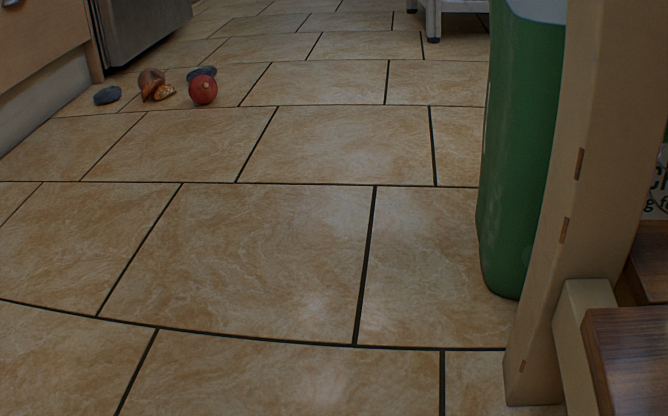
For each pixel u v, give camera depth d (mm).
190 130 1037
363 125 984
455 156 855
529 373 401
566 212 306
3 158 1038
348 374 496
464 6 1374
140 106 1197
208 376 504
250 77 1290
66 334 560
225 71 1357
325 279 622
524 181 465
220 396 481
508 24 430
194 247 697
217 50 1559
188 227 739
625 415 211
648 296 281
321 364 510
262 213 755
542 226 365
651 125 257
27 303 612
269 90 1192
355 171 837
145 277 648
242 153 926
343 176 826
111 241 722
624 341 254
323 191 793
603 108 259
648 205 445
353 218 726
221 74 1337
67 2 1182
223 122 1055
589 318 275
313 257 660
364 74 1238
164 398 480
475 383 467
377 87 1155
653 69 237
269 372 505
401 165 842
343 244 678
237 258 670
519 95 429
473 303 563
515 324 437
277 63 1372
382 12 1853
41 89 1175
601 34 235
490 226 536
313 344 537
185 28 1922
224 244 698
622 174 280
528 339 383
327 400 470
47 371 508
